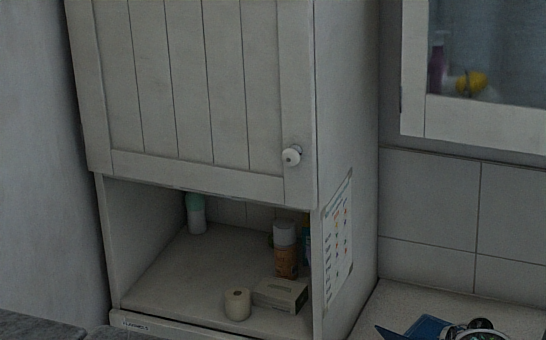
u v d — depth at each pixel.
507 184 2.056
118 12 1.773
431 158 2.091
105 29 1.798
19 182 1.792
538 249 2.099
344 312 2.069
